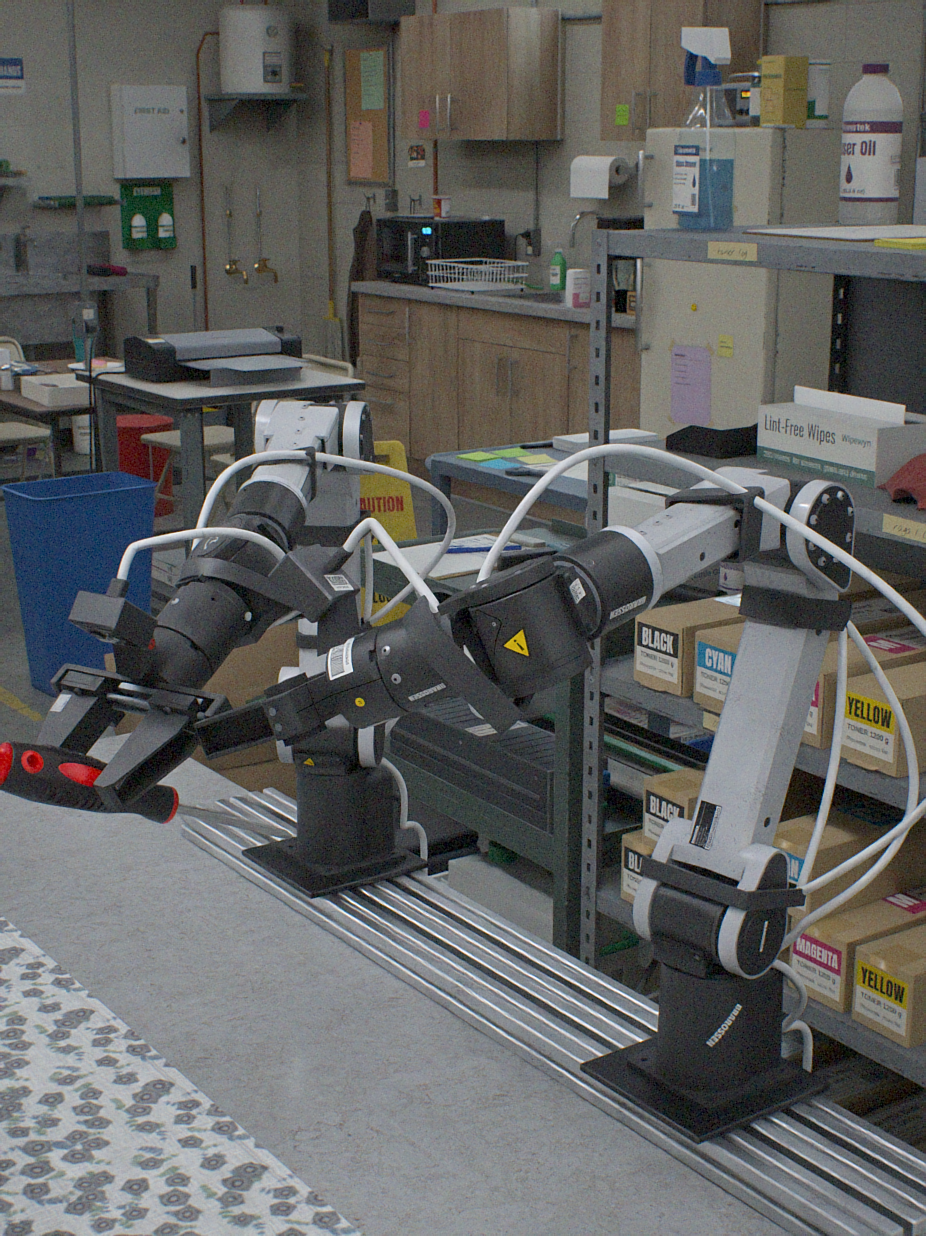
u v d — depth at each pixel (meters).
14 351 7.456
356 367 9.624
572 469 4.209
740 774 1.287
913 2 6.328
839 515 1.244
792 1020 1.362
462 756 3.067
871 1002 2.303
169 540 1.283
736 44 6.844
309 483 1.485
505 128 7.843
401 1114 1.352
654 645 2.549
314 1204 1.236
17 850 1.849
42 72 9.081
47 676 5.341
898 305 2.722
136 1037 1.465
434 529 4.402
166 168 9.401
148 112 9.281
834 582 1.258
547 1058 1.408
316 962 1.600
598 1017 1.439
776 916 1.281
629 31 7.076
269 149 9.867
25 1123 1.337
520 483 4.085
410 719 3.189
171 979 1.568
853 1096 2.701
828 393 2.420
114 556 5.320
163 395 5.288
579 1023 1.430
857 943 2.337
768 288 6.255
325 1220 1.218
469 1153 1.300
